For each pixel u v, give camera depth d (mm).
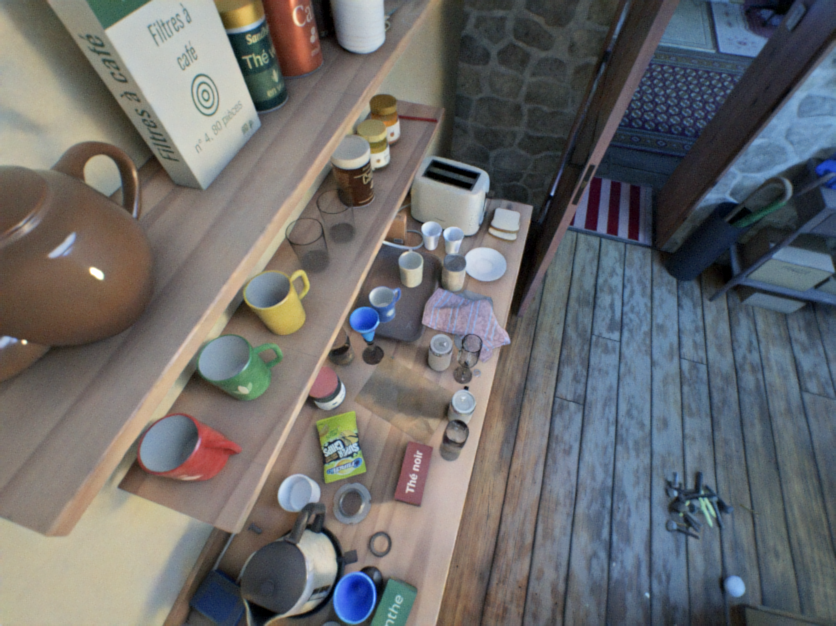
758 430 1881
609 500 1710
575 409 1923
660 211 2588
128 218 305
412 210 1370
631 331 2161
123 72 319
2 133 323
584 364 2052
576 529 1649
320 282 732
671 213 2406
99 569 554
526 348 2097
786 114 1661
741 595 1536
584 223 2586
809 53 1538
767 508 1701
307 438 998
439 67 1574
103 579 567
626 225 2582
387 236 1321
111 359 321
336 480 947
